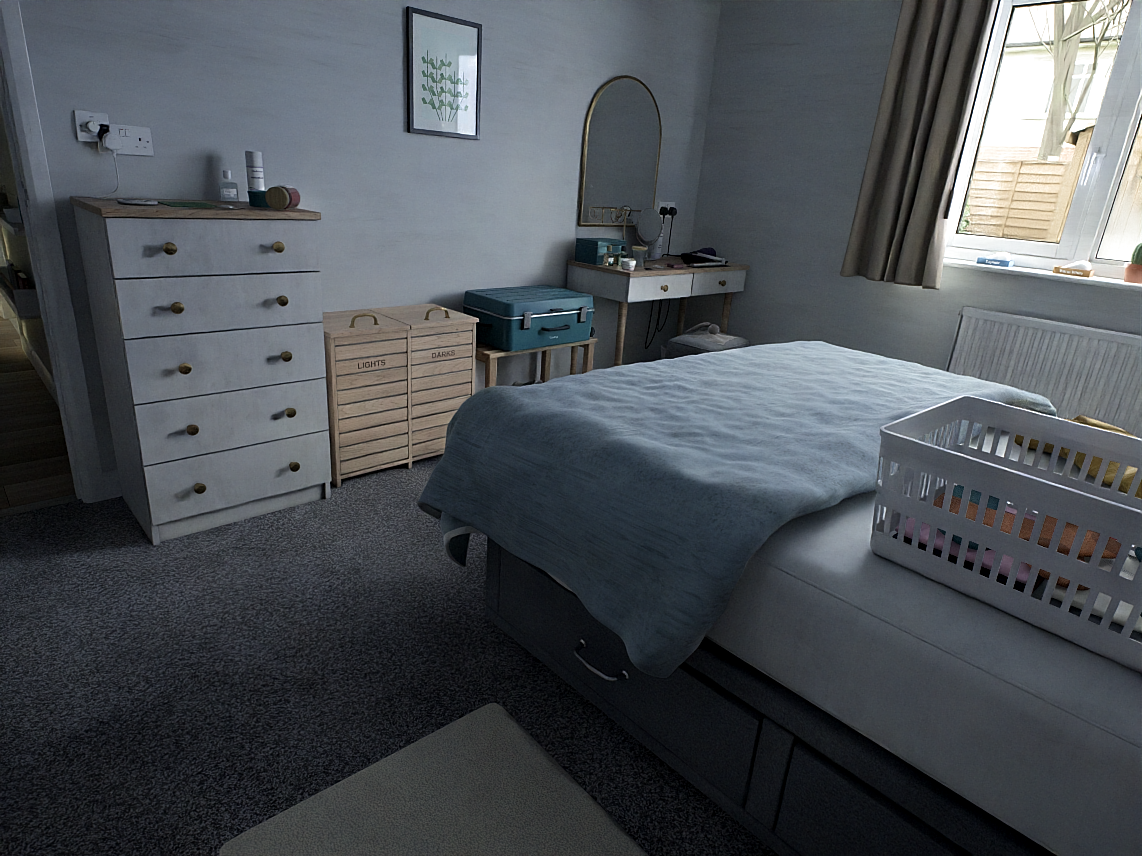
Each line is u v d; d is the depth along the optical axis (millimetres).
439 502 1536
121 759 1360
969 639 942
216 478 2146
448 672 1659
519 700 1588
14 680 1538
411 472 2726
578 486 1289
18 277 2933
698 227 4090
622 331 3323
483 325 2881
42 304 2110
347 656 1689
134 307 1858
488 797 1329
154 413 1969
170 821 1242
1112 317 2734
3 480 2422
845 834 1091
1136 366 2645
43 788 1287
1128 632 879
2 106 1919
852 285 3475
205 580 1946
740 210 3863
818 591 1059
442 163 2859
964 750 927
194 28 2139
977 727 908
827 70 3372
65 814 1241
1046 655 914
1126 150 2739
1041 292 2892
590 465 1298
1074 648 933
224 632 1743
